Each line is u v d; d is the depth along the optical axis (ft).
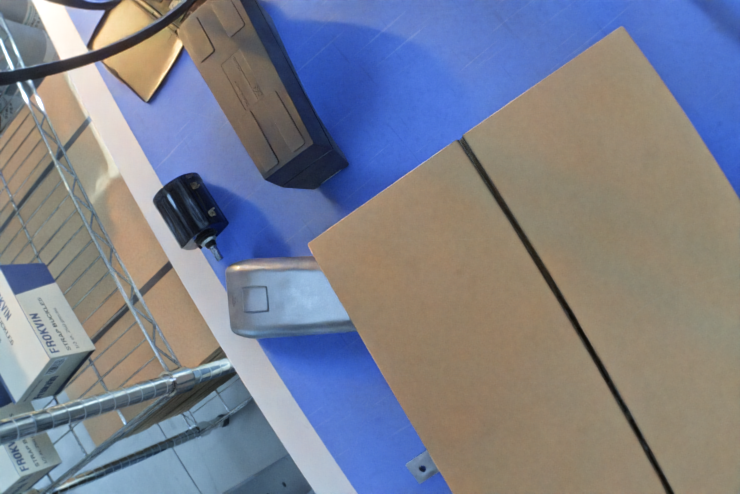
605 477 1.011
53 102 4.010
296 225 1.760
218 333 1.865
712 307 0.948
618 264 1.004
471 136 1.088
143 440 5.578
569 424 1.034
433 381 1.120
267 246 1.793
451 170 1.102
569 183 1.031
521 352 1.064
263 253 1.798
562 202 1.036
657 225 0.980
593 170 1.016
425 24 1.619
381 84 1.665
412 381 1.133
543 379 1.050
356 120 1.692
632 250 0.995
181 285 3.631
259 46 1.552
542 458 1.051
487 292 1.084
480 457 1.090
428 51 1.618
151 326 3.718
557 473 1.041
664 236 0.976
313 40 1.733
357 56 1.688
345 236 1.174
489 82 1.564
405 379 1.138
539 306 1.052
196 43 1.617
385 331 1.150
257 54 1.554
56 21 2.110
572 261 1.031
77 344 2.867
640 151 0.987
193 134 1.878
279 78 1.532
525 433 1.062
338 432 1.726
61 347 2.772
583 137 1.021
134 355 3.773
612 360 1.009
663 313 0.978
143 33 1.199
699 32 1.371
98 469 3.845
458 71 1.591
